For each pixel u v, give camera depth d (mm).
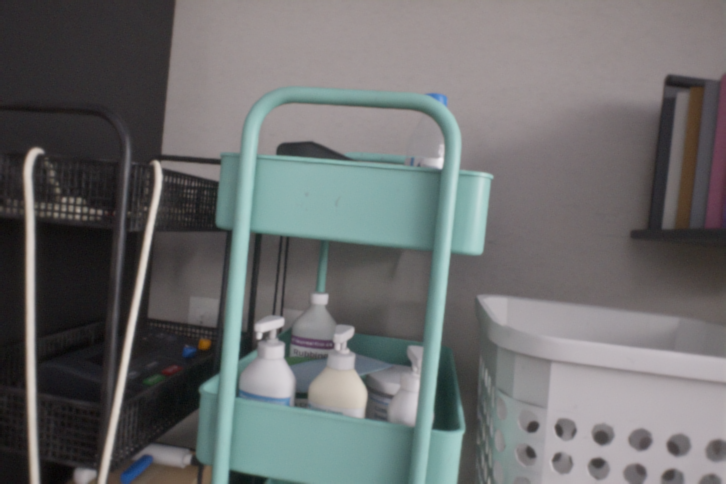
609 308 842
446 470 497
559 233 944
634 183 921
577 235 939
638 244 922
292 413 519
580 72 932
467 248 488
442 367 875
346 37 1003
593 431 830
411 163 515
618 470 530
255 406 526
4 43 650
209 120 1054
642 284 922
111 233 920
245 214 506
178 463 827
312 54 1015
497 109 958
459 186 487
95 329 902
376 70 994
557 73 939
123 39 892
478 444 777
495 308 853
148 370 703
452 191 471
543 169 947
